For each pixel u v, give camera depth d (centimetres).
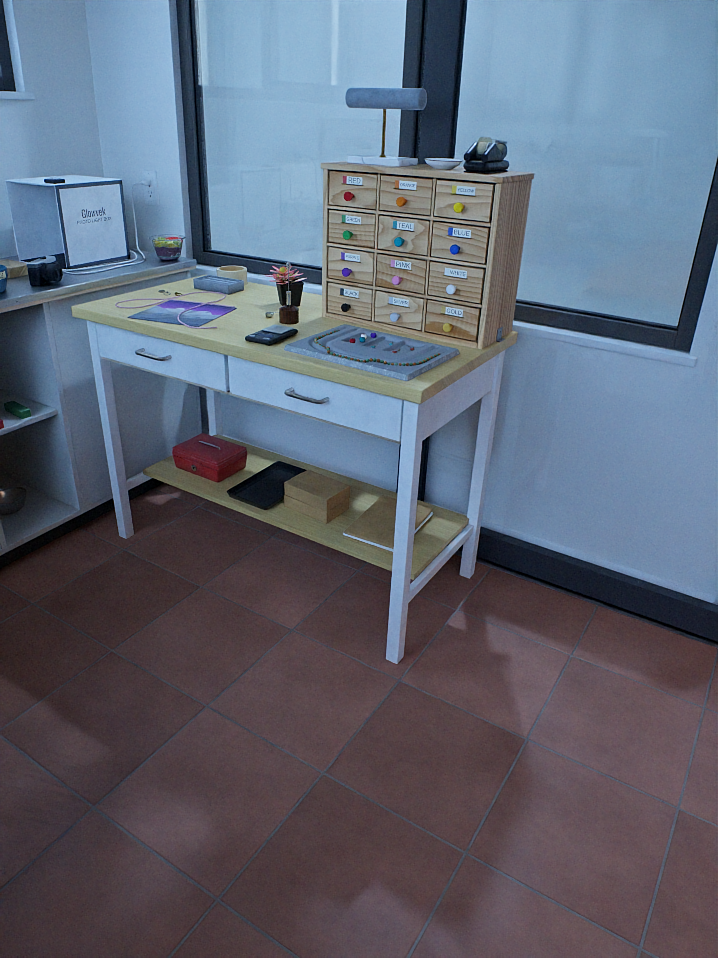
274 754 150.4
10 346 207.3
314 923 118.4
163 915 118.6
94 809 136.8
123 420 227.1
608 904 122.4
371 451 234.0
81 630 184.0
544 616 195.1
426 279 163.3
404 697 166.5
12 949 112.2
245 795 141.0
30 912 117.9
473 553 206.1
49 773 143.9
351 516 200.4
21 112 219.1
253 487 213.1
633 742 155.7
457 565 216.1
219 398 243.2
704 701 167.5
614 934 117.8
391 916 119.9
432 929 118.0
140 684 167.4
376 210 163.3
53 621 186.7
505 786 144.7
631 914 120.8
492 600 201.0
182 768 146.3
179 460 220.9
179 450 219.1
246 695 165.5
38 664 172.1
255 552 219.2
